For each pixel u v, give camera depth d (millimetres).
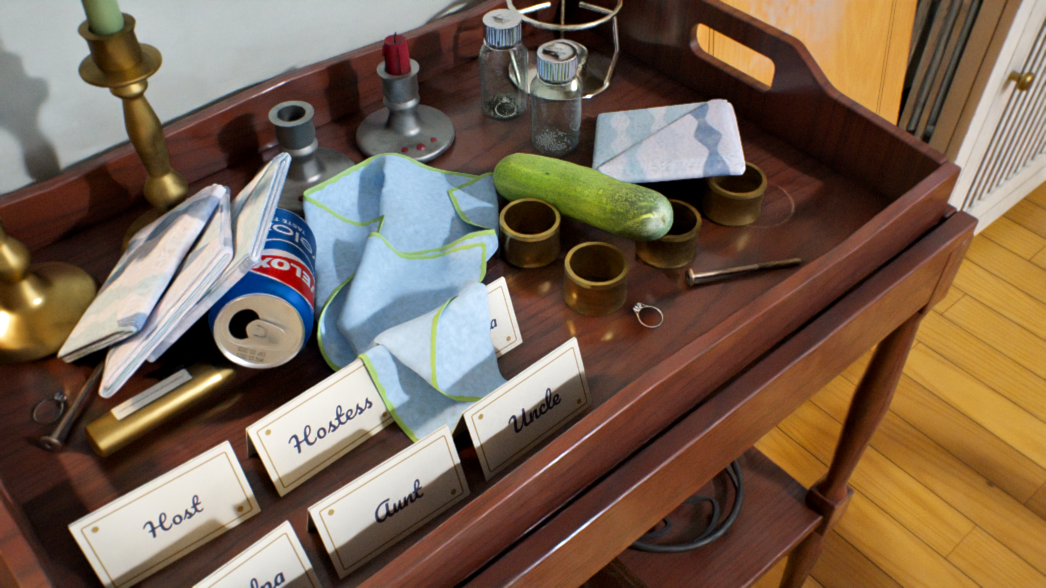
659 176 713
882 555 1303
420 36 834
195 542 527
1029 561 1297
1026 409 1483
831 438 1444
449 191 750
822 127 759
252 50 799
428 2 896
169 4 728
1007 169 1611
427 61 857
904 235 687
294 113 723
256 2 776
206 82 787
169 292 558
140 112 613
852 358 704
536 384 564
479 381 595
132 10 711
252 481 560
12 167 718
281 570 489
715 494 1027
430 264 681
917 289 715
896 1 1168
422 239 701
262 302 562
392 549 528
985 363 1551
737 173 704
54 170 742
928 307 764
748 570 963
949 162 690
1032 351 1569
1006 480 1390
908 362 1553
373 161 762
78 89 718
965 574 1283
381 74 749
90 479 562
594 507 542
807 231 718
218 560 523
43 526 539
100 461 571
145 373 620
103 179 708
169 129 727
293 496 553
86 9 558
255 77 816
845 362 697
